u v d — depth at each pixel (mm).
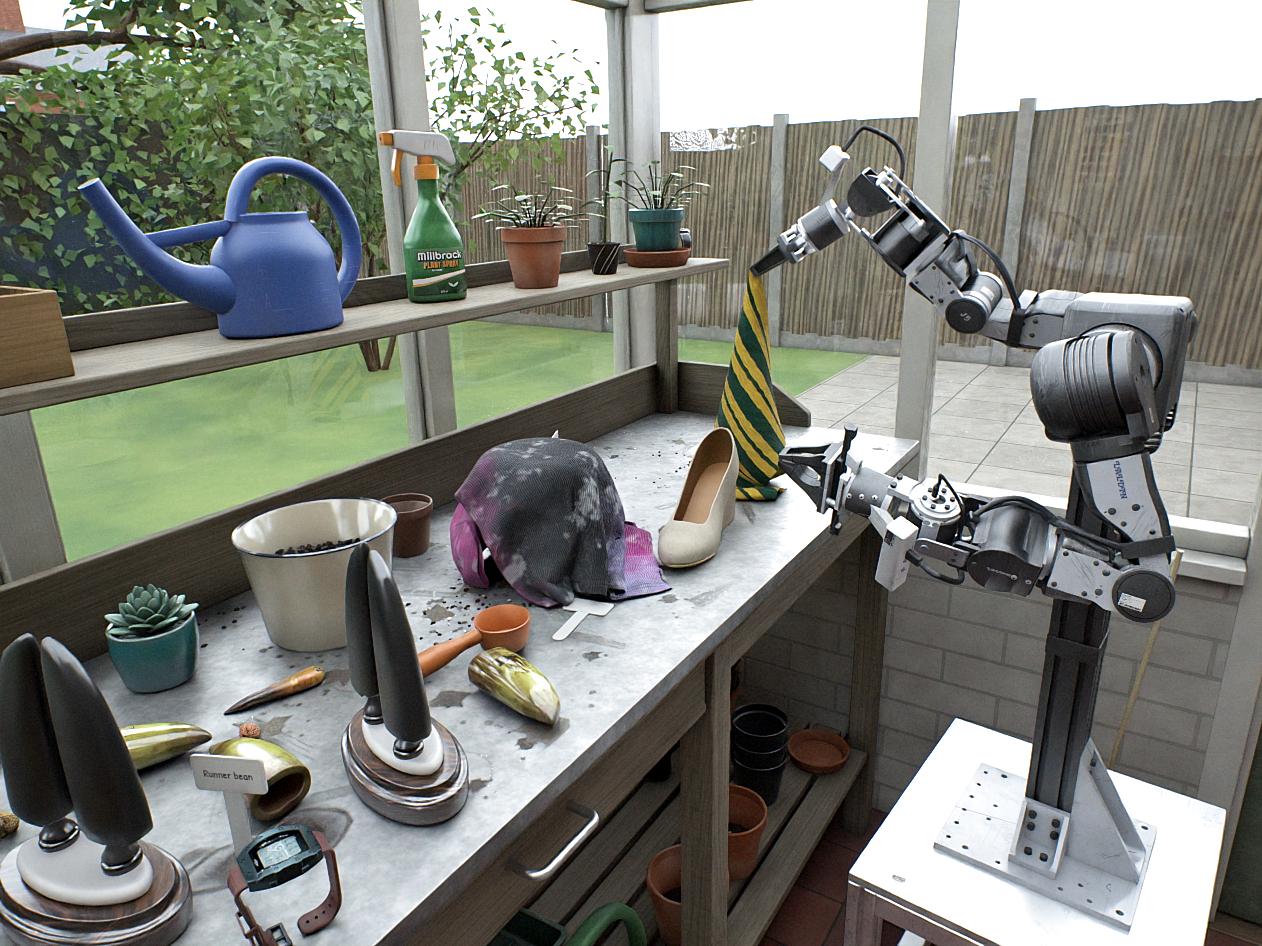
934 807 1316
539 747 785
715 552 1178
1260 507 1430
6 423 918
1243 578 1445
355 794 730
